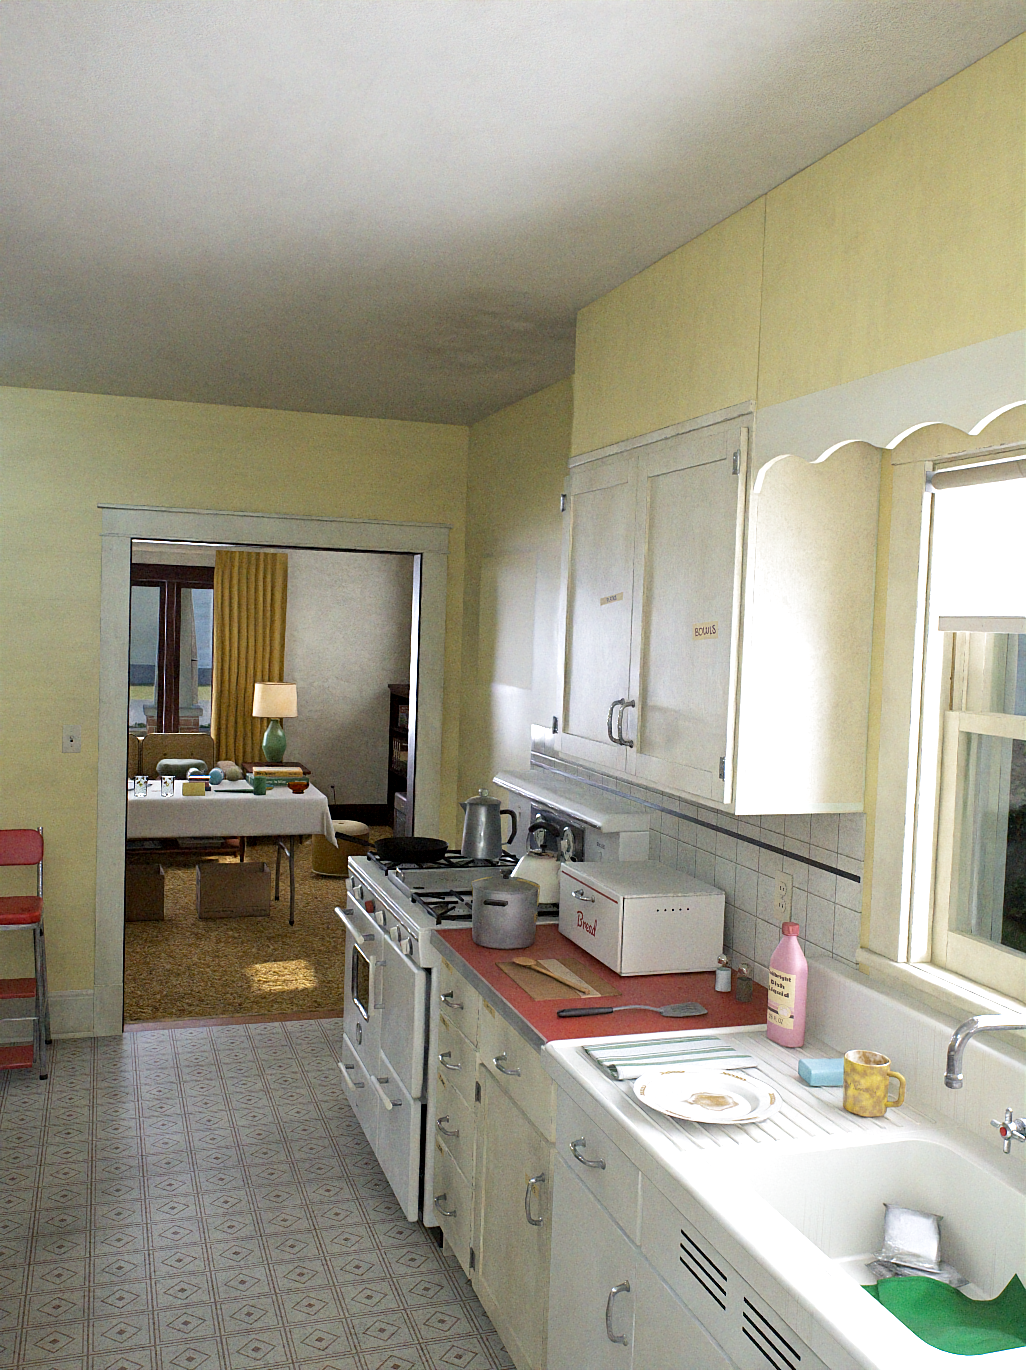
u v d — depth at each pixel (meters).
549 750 4.305
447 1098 3.223
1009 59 1.739
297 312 3.450
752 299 2.422
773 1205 1.976
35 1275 3.201
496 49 1.824
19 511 4.813
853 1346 1.438
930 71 1.846
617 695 2.985
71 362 4.265
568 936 3.221
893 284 1.988
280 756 9.538
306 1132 4.145
